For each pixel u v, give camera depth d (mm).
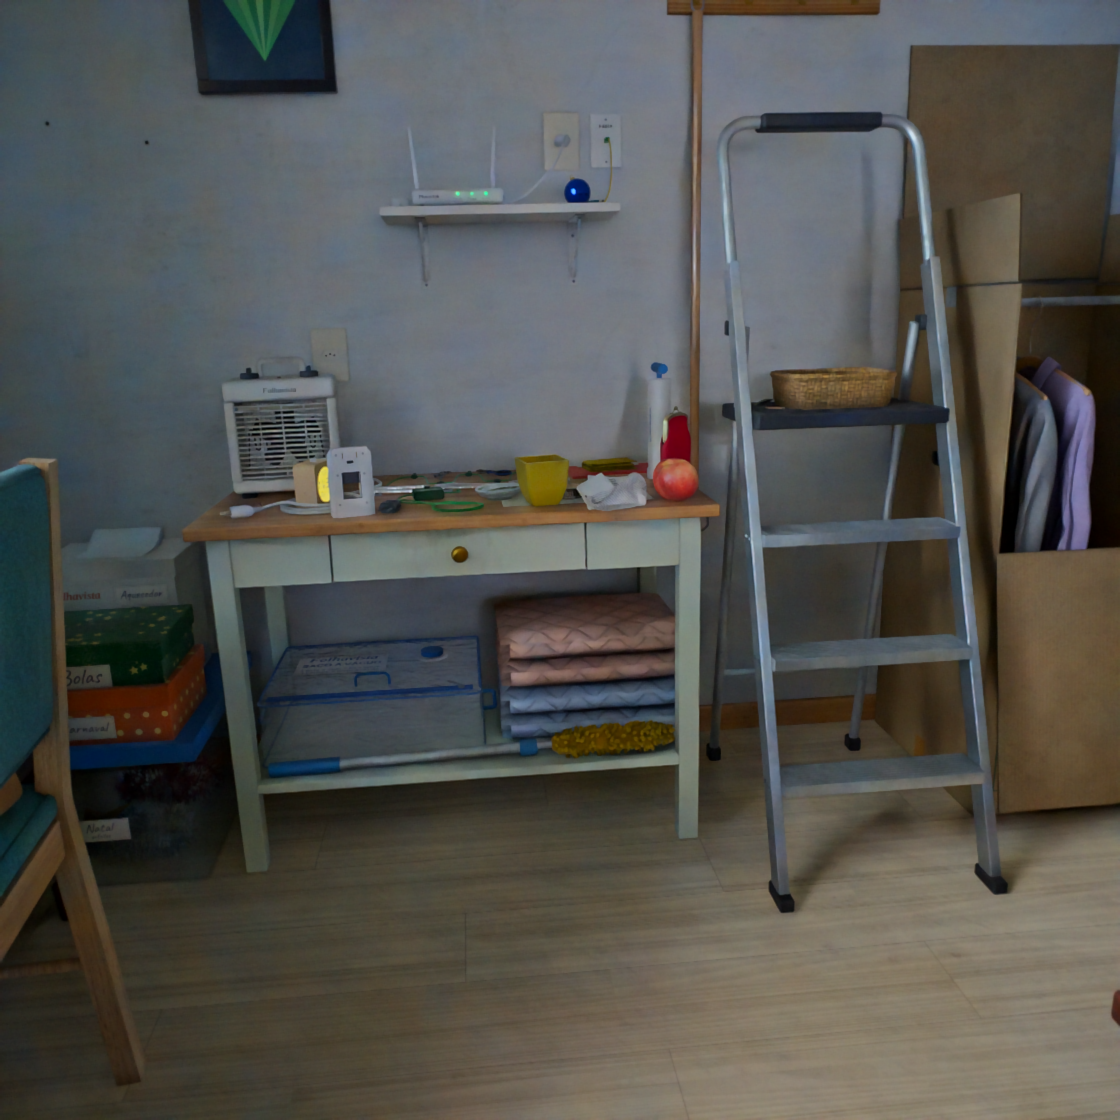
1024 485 1961
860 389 1890
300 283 2182
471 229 2189
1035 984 1566
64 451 2222
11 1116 1362
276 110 2089
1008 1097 1345
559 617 2112
